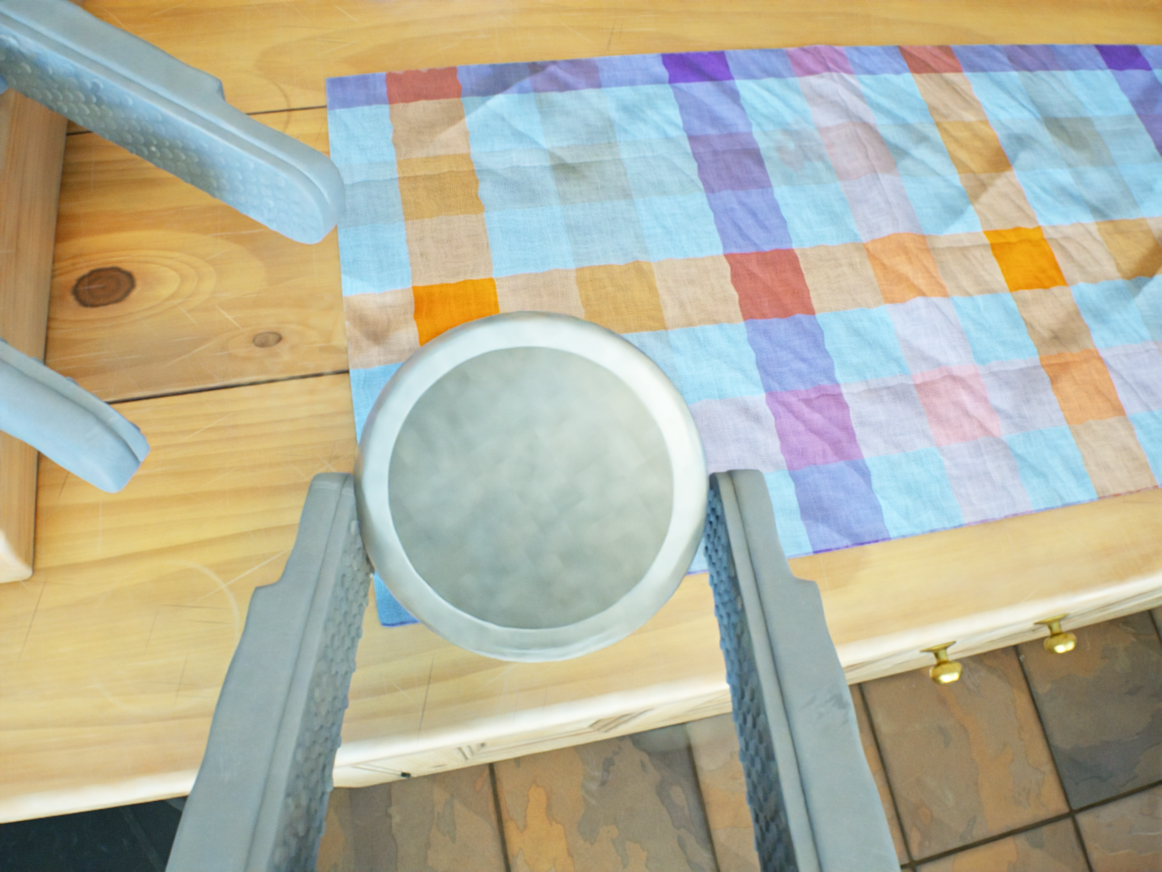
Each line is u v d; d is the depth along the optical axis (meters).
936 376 0.382
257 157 0.175
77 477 0.317
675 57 0.450
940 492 0.359
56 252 0.357
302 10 0.434
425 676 0.304
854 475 0.357
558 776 1.222
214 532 0.316
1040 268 0.420
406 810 1.177
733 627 0.157
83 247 0.359
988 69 0.481
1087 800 1.294
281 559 0.315
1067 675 1.378
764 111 0.441
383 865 1.143
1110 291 0.420
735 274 0.393
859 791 0.121
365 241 0.376
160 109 0.174
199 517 0.317
